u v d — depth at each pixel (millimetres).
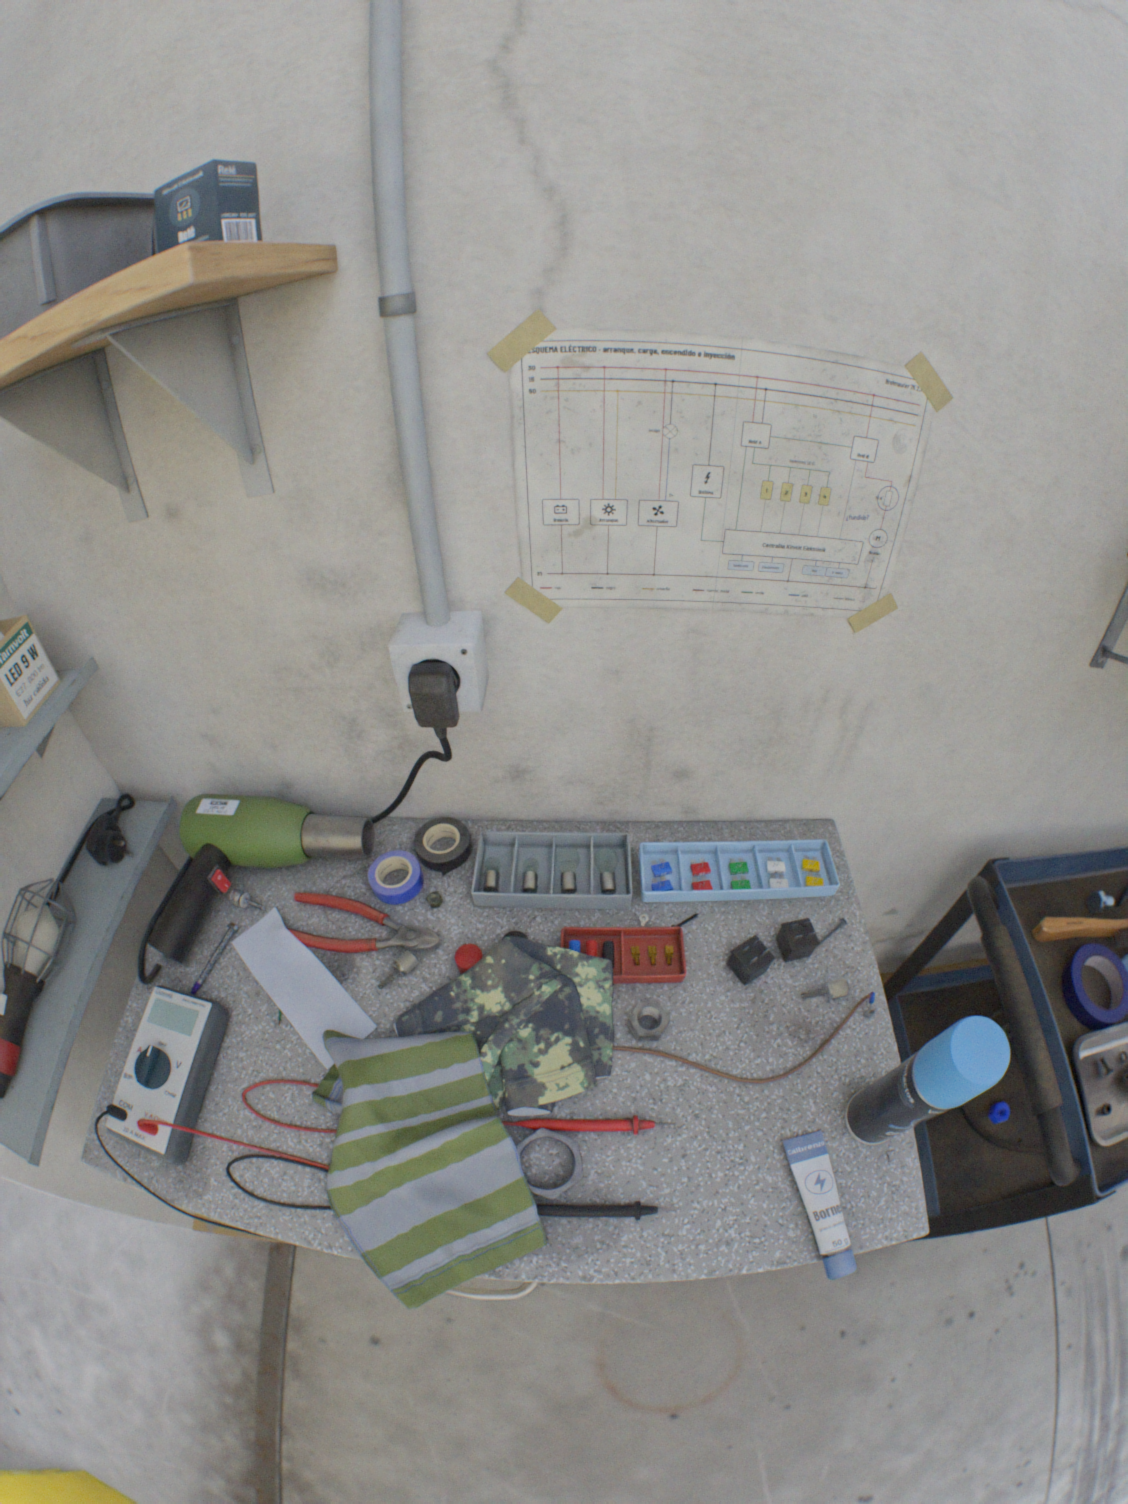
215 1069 414
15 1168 319
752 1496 437
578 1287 859
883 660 478
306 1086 415
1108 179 148
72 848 533
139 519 381
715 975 497
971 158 184
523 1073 421
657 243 267
